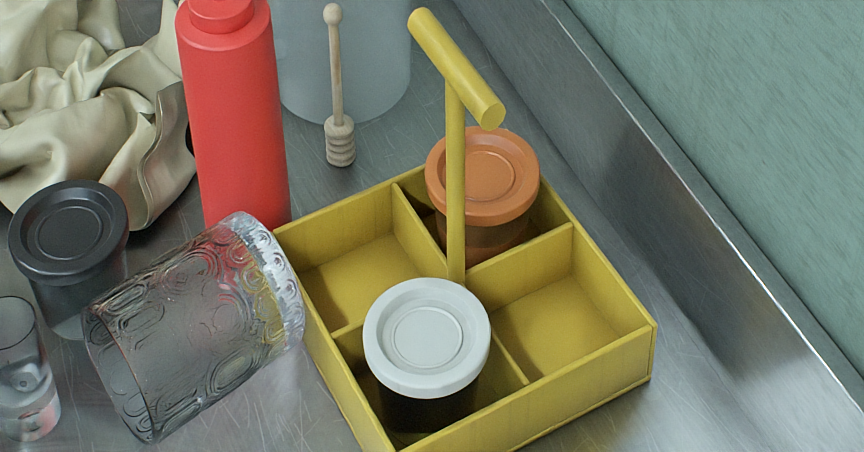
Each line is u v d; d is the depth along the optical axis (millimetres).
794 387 747
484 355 755
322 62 1018
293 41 1034
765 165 747
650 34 826
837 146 682
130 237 907
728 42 748
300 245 864
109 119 899
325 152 956
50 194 844
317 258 878
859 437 701
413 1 1063
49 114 879
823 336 725
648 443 796
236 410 815
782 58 705
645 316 801
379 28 1043
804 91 695
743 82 745
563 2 909
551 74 929
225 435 804
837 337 728
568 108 918
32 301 872
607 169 888
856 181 675
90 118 887
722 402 814
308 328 823
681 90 810
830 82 673
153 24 1049
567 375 778
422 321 777
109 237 820
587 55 875
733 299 782
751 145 755
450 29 1041
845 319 717
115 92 924
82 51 944
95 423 811
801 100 700
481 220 825
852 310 708
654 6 812
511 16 965
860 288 697
